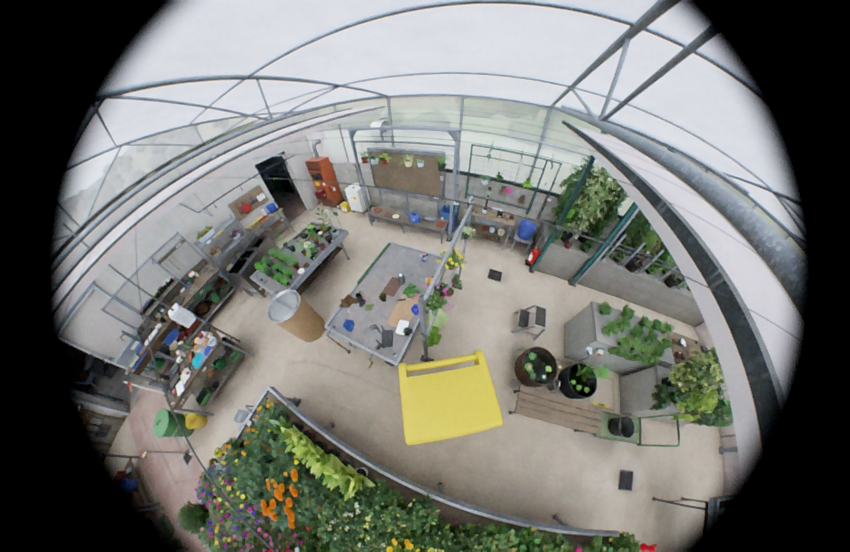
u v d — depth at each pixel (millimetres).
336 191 5506
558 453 1835
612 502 1250
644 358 1726
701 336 2413
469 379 1487
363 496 1111
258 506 938
